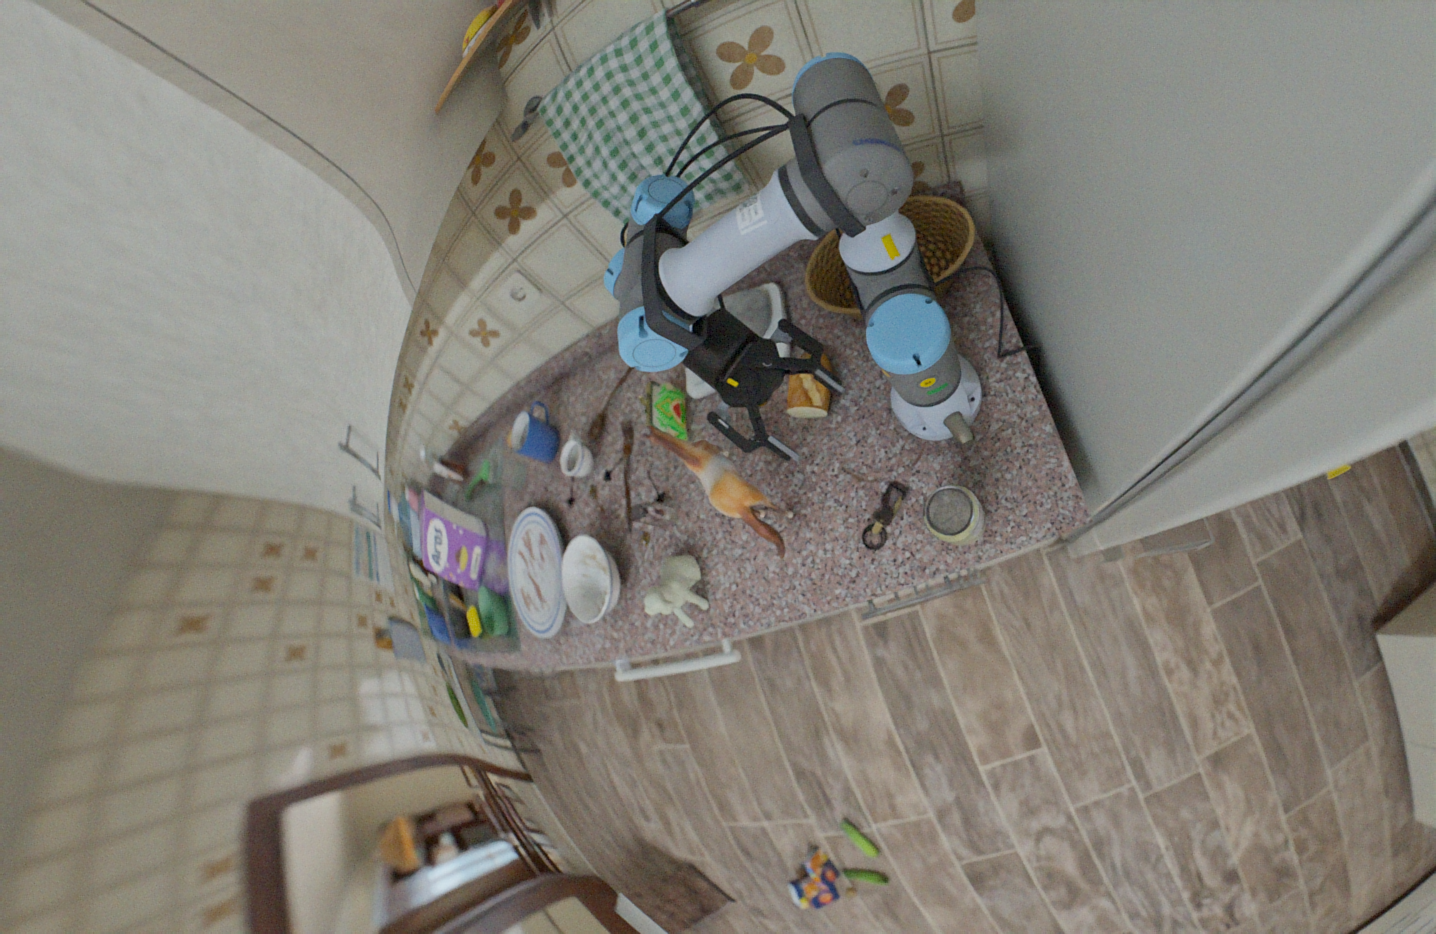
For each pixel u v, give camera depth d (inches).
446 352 14.59
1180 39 7.03
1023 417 26.01
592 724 41.78
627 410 25.27
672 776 41.67
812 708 48.73
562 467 21.50
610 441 24.43
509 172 11.44
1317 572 56.56
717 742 45.26
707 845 37.54
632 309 10.82
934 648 52.58
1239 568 56.85
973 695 50.70
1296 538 58.28
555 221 16.67
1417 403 5.28
